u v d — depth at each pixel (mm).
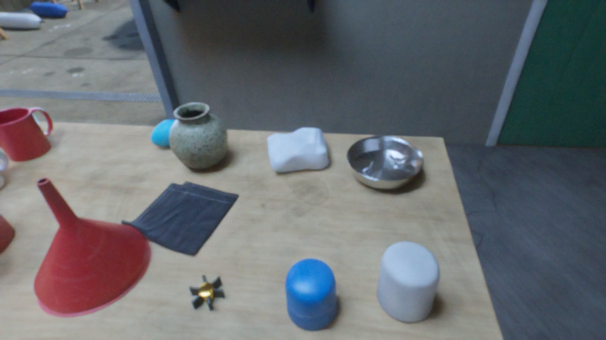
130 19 4579
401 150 780
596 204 1772
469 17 1769
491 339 483
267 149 841
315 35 1920
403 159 752
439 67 1934
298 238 627
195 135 724
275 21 1906
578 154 2071
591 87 1899
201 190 734
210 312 529
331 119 2218
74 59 3583
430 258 481
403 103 2088
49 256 536
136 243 594
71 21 4587
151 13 1970
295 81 2097
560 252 1563
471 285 544
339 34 1900
